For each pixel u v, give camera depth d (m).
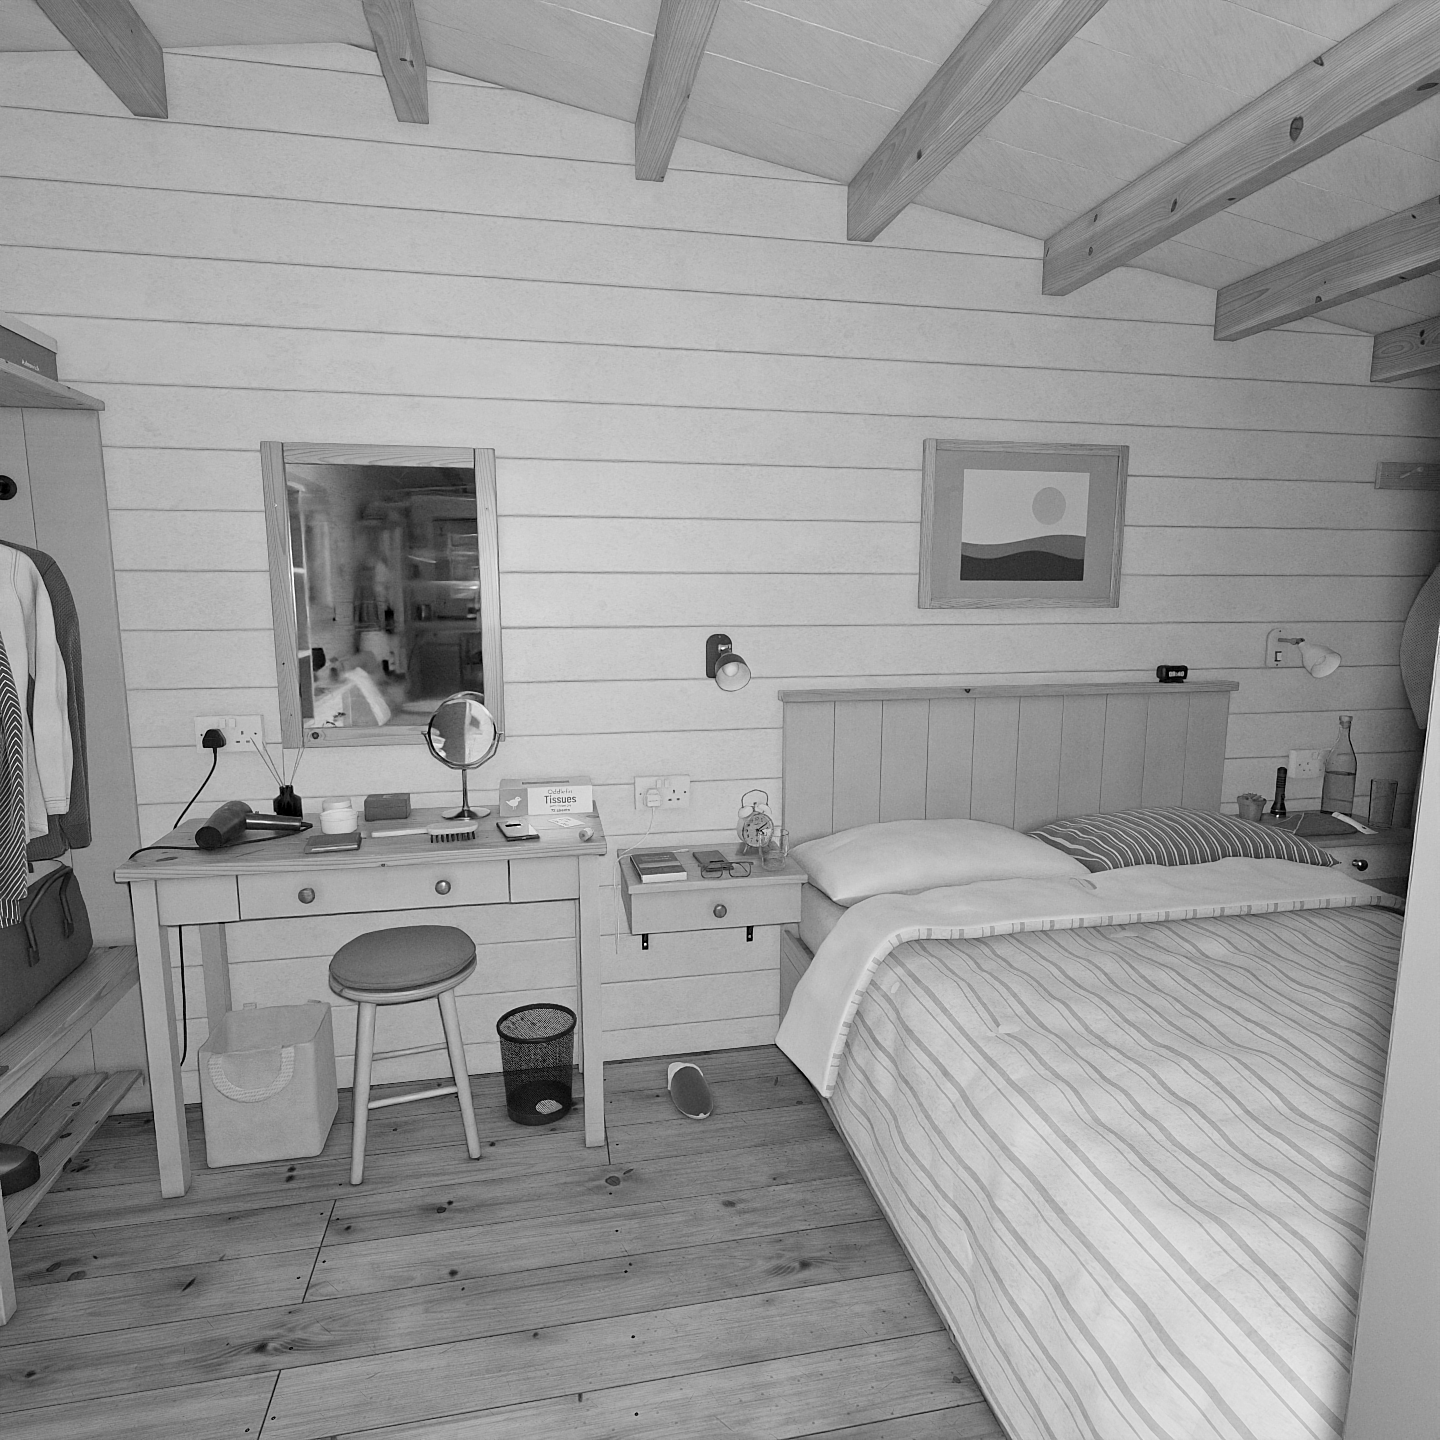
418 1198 2.009
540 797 2.303
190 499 2.165
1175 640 2.757
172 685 2.217
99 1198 2.009
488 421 2.273
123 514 2.141
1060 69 1.774
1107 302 2.554
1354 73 1.548
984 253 2.464
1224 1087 1.391
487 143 2.180
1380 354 2.721
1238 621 2.794
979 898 2.081
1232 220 2.226
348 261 2.157
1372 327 2.694
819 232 2.366
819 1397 1.519
